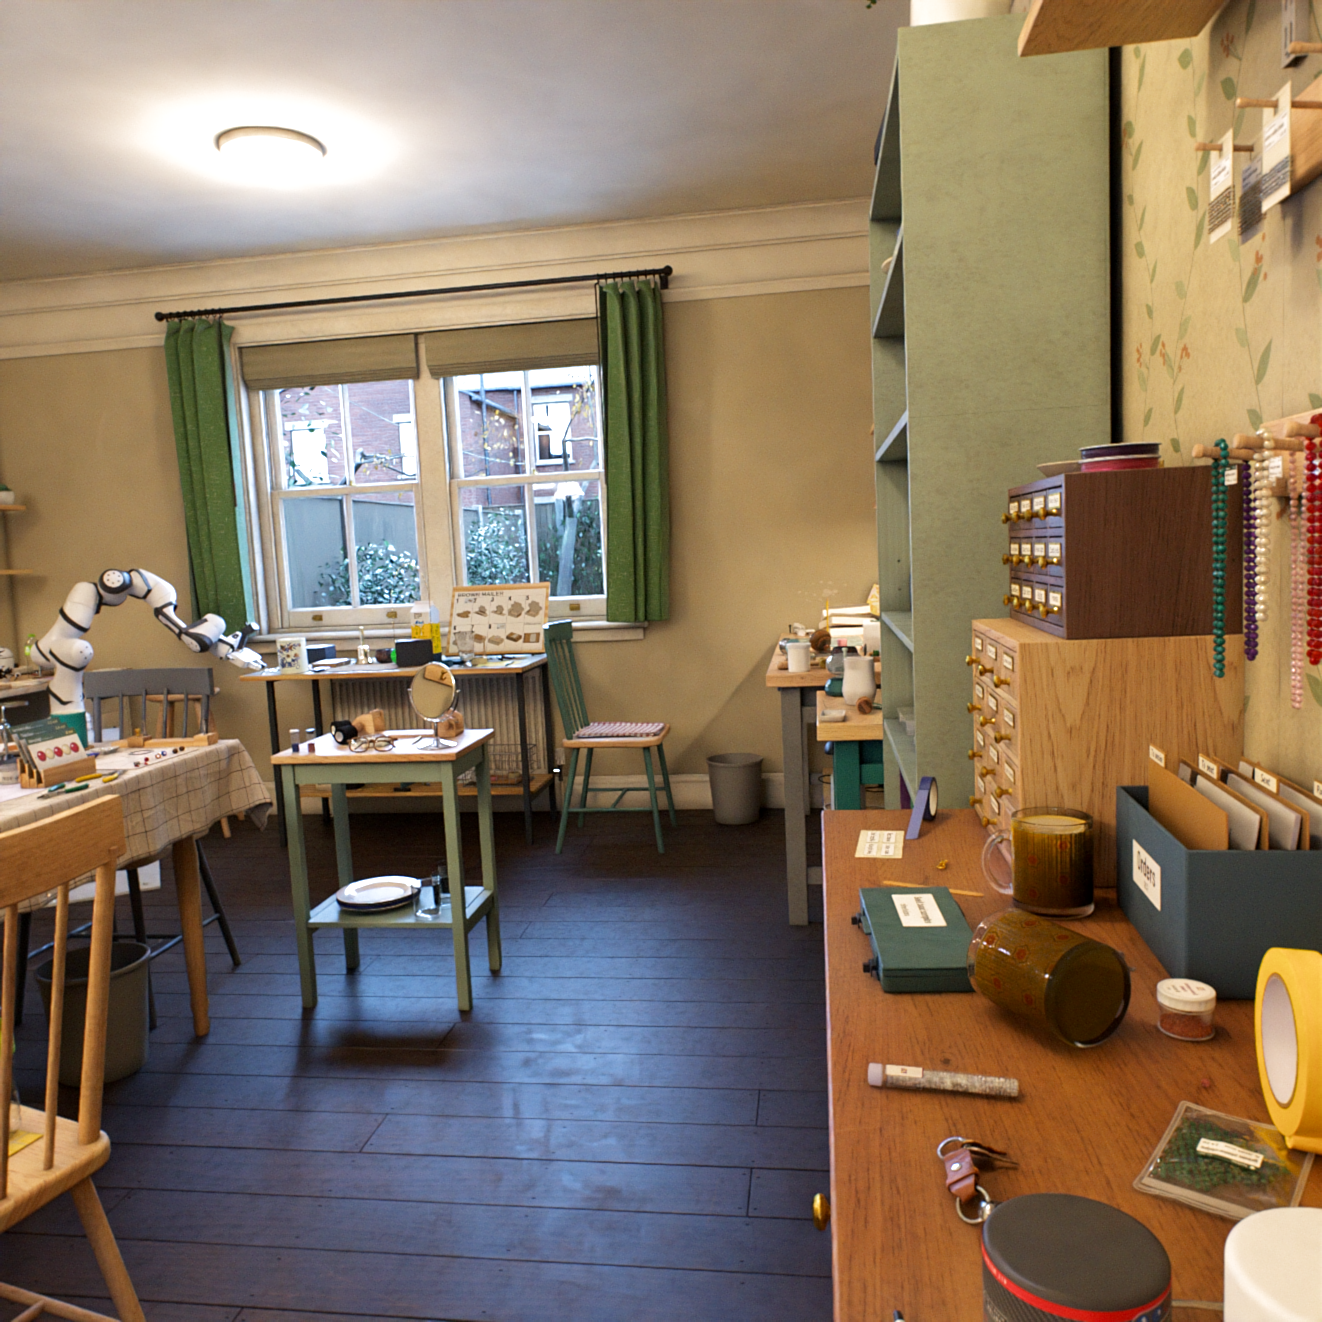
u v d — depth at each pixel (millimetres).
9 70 2922
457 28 2814
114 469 5099
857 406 4559
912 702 2406
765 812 4720
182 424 4840
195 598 4948
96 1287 1779
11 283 4954
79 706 4061
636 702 4845
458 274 4751
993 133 1474
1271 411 1016
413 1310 1686
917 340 1518
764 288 4548
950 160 1486
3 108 3154
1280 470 839
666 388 4670
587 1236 1849
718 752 4814
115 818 1347
